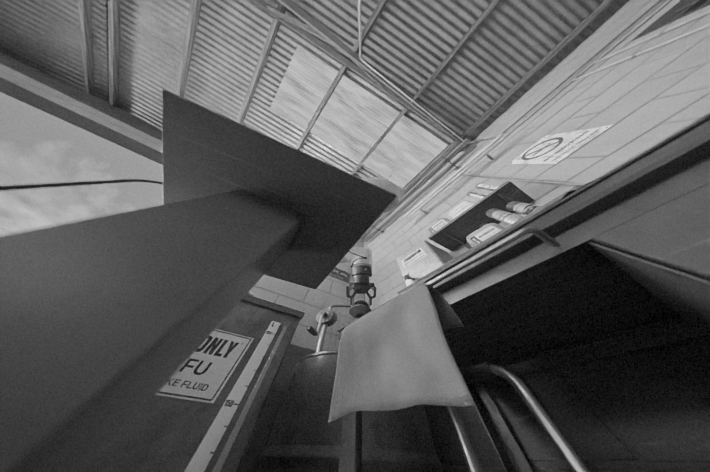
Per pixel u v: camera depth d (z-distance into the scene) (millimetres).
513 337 517
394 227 2390
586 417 460
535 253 306
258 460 643
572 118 1183
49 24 2230
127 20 2213
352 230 271
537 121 1457
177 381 350
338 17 1910
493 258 338
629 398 433
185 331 91
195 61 2316
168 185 237
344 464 319
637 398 426
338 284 1735
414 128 2298
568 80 1498
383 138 2345
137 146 2096
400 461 441
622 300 399
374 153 2527
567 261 336
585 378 499
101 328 68
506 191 969
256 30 2074
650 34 1131
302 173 222
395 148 2455
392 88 1914
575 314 438
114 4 2111
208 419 331
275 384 848
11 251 77
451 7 1760
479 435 583
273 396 808
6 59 2253
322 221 263
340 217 258
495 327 487
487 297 409
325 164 214
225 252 128
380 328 350
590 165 881
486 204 1018
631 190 253
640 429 401
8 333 58
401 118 2277
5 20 2189
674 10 1148
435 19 1815
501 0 1683
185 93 2528
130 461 263
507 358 604
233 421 344
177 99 181
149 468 266
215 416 338
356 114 2329
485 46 1853
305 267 323
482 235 930
